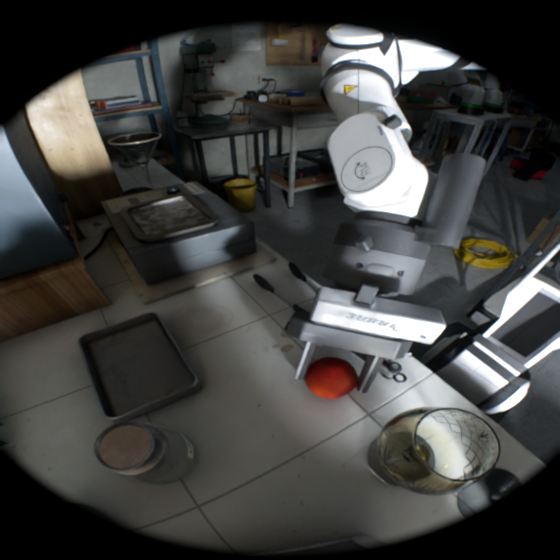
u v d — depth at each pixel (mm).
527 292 461
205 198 529
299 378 309
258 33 1625
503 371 487
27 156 306
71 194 589
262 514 234
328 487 254
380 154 226
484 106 2074
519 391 492
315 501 244
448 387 336
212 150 2207
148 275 436
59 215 357
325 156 2413
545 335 479
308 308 435
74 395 321
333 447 285
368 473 264
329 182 2242
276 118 1837
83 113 482
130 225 433
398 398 327
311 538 216
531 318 492
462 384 532
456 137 3413
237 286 471
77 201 607
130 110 1407
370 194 233
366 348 276
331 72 295
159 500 240
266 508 239
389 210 248
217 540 212
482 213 2270
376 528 221
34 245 312
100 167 580
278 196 2415
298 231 1991
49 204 325
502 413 865
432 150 2892
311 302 445
